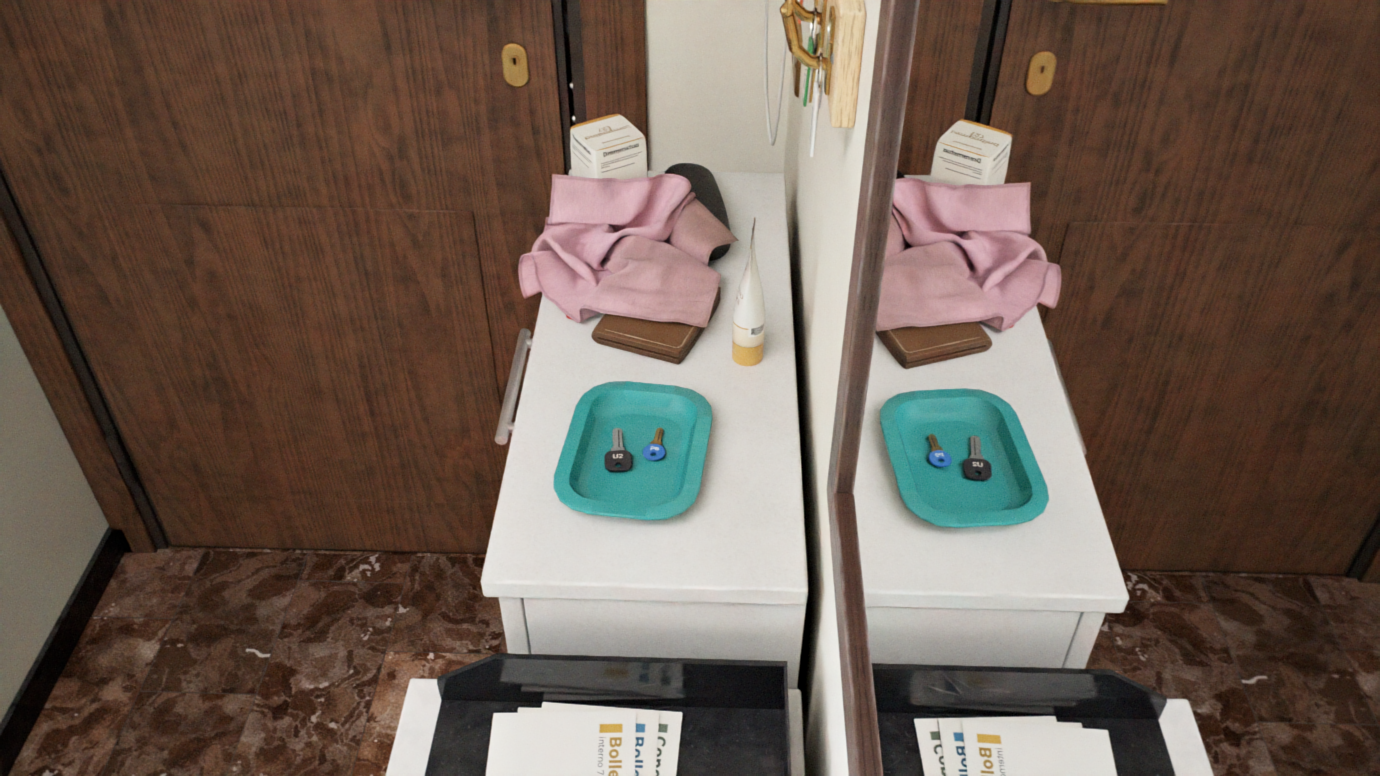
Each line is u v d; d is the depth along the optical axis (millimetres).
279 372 1887
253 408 1942
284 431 1975
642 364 1072
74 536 2045
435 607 2104
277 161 1630
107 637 2052
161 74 1547
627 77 1523
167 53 1527
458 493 2064
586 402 1006
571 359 1078
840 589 563
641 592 881
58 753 1879
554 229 1165
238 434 1983
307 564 2179
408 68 1531
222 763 1866
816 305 1025
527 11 1474
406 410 1934
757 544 908
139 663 2011
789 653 935
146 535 2163
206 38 1512
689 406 1009
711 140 1594
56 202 1687
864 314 530
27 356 1878
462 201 1665
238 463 2031
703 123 1577
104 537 2136
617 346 1085
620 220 1182
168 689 1971
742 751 877
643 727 887
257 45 1516
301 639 2050
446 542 2159
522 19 1481
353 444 1991
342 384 1900
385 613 2094
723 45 1502
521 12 1475
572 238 1183
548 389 1046
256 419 1959
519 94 1551
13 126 1606
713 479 961
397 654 2026
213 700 1955
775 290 1160
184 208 1682
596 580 880
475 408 1926
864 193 501
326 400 1925
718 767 867
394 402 1923
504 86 1544
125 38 1515
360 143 1607
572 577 882
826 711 856
